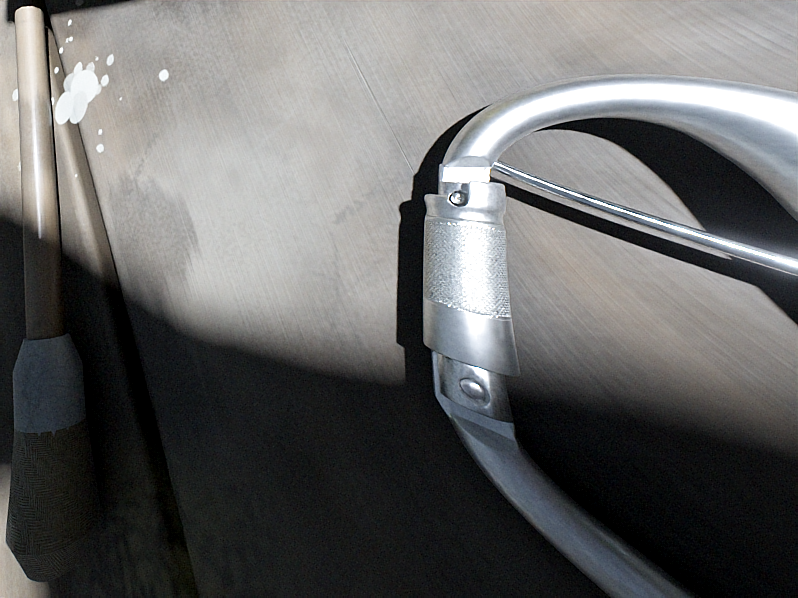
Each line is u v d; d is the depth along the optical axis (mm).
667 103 117
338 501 145
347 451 145
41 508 163
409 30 151
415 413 138
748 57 124
